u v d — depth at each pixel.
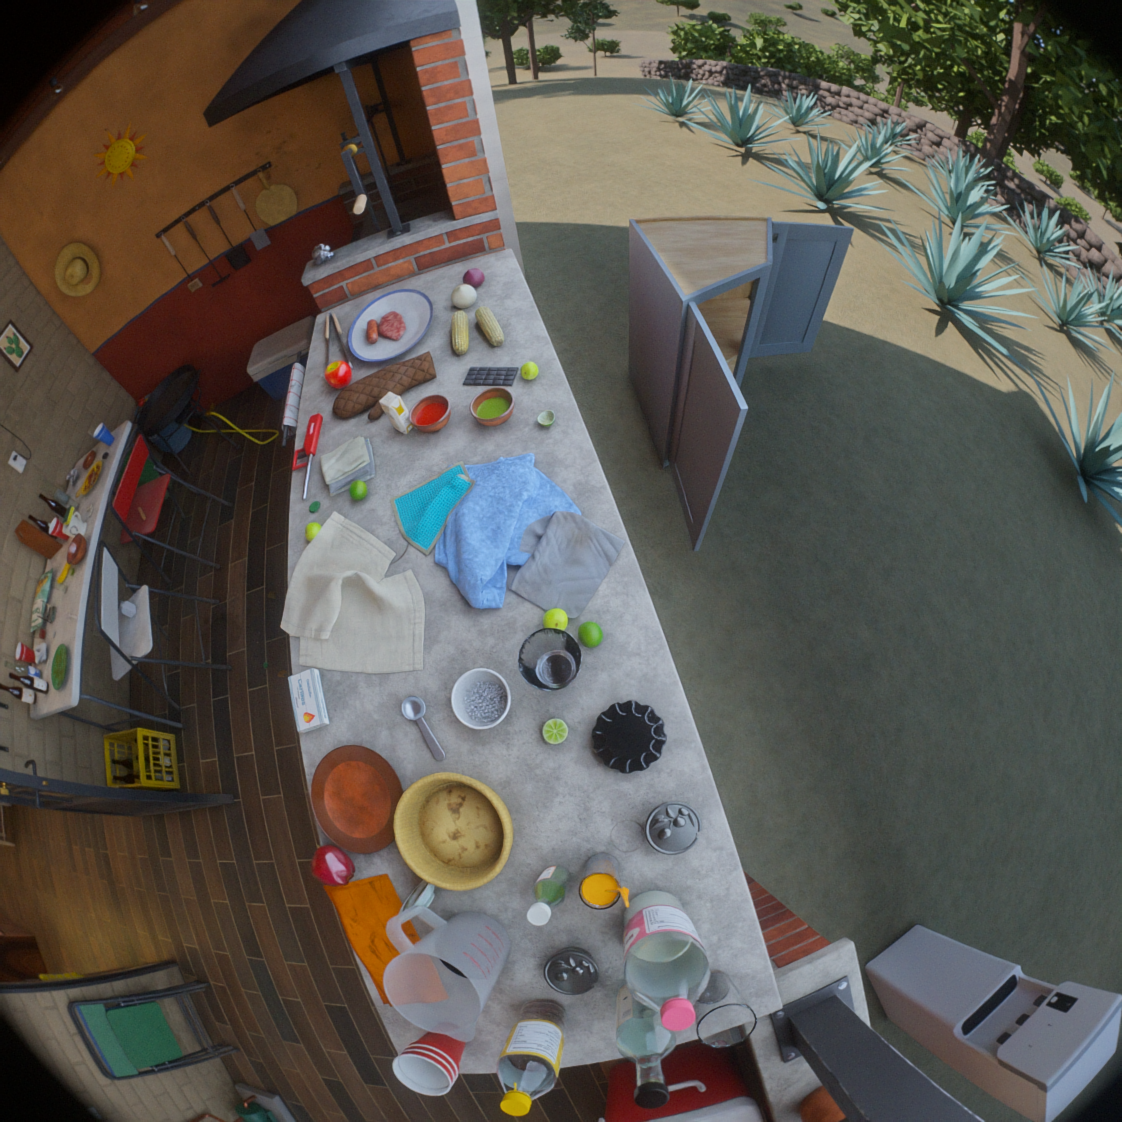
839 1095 0.267
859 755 1.457
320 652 0.798
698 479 1.531
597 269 2.633
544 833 0.663
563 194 3.229
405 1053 0.387
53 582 1.147
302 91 1.006
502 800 0.687
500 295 1.183
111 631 1.096
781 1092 0.422
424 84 0.691
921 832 1.298
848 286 2.537
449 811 0.671
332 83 1.041
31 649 0.973
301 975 1.167
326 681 0.777
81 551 1.136
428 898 0.566
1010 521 1.775
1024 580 1.647
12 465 0.951
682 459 1.699
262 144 1.165
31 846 1.156
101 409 1.686
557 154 3.805
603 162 3.597
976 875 1.167
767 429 2.036
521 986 0.552
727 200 3.103
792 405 2.091
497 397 0.982
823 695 1.560
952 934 1.075
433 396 0.973
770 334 2.025
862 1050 0.326
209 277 1.671
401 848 0.600
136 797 0.945
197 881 1.305
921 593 1.677
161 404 1.883
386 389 1.013
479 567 0.787
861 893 1.240
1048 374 2.244
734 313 1.754
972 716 1.447
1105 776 1.165
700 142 3.945
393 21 0.467
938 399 2.102
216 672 1.719
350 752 0.706
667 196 3.135
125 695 1.642
